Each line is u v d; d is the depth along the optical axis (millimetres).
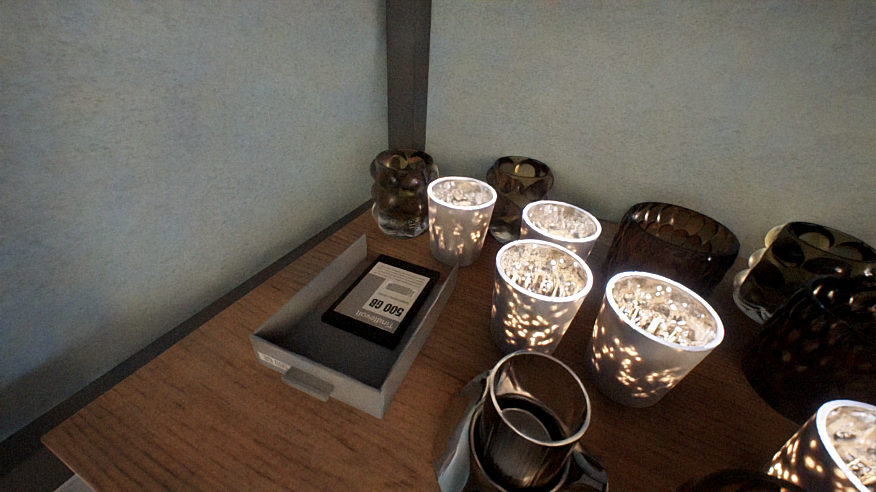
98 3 247
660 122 452
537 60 479
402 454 212
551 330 243
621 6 412
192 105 323
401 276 334
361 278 327
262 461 203
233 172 381
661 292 253
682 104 433
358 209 490
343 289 323
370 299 305
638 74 437
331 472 201
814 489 159
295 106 430
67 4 234
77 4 238
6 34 215
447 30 511
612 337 226
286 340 271
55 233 263
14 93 225
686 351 198
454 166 619
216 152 357
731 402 259
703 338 224
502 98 525
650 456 222
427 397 244
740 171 440
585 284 245
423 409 236
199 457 202
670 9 395
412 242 400
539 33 462
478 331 297
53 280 270
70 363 297
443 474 187
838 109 375
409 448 215
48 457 219
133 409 221
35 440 219
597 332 245
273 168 428
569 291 267
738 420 248
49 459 220
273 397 235
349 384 219
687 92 425
